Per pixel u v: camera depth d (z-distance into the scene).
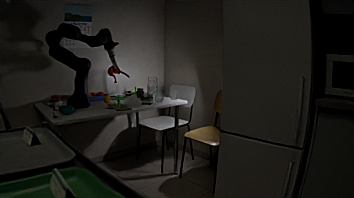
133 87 2.592
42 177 0.372
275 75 1.224
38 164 0.456
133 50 2.535
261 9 1.234
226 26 1.426
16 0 1.525
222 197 1.557
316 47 1.155
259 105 1.315
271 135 1.268
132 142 2.656
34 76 1.779
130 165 2.326
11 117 1.637
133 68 2.564
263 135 1.307
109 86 2.371
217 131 2.116
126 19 2.416
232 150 1.477
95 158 2.309
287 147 1.199
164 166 2.336
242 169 1.426
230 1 1.378
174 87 2.670
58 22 1.877
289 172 1.128
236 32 1.379
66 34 1.534
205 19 2.366
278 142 1.236
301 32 1.078
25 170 0.380
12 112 1.643
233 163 1.476
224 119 1.507
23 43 1.659
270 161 1.277
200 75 2.492
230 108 1.467
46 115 1.397
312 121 1.238
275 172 1.252
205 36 2.392
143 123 2.378
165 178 2.076
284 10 1.130
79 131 2.164
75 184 0.398
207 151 2.509
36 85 1.802
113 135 2.461
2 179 0.346
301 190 1.206
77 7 1.988
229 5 1.388
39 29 1.752
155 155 2.622
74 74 2.073
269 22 1.210
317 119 1.136
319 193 1.110
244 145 1.408
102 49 2.261
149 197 1.733
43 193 0.343
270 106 1.263
